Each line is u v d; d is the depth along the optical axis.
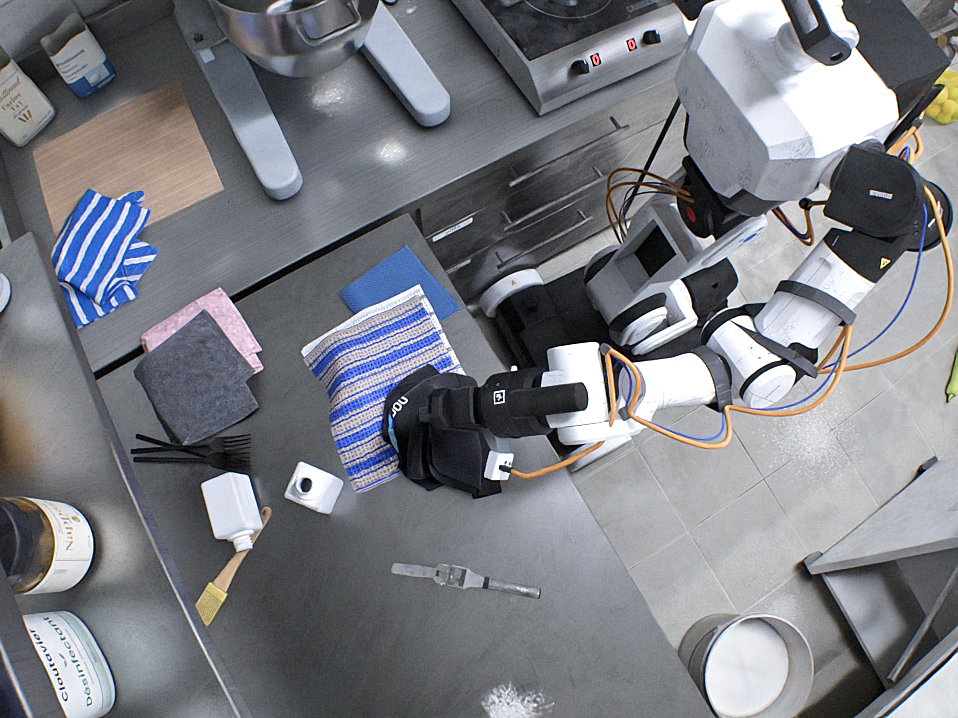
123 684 0.542
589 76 1.190
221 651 0.976
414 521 1.035
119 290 1.115
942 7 1.797
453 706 0.963
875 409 2.021
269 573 1.009
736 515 1.929
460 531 1.032
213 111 1.224
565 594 1.010
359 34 0.968
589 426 0.778
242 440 1.057
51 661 0.467
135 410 1.071
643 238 1.305
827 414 2.014
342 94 1.236
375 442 1.046
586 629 0.996
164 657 0.550
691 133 0.941
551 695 0.969
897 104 0.719
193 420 1.033
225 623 0.987
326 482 0.956
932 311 2.117
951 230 2.205
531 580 1.014
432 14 1.292
